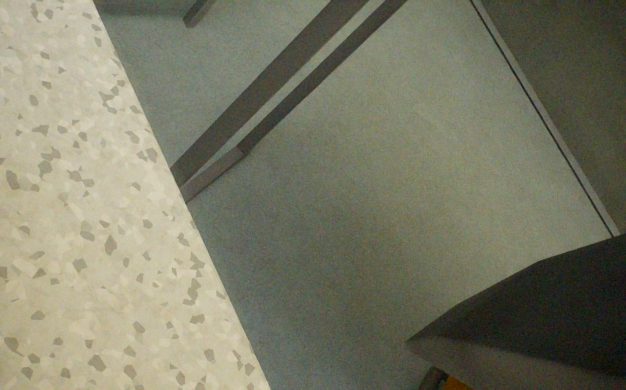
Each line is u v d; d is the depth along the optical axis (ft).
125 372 0.521
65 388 0.492
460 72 7.379
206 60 5.365
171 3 5.437
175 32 5.318
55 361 0.497
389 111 6.370
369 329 5.039
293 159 5.400
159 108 4.893
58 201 0.554
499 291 0.316
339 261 5.180
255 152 5.211
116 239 0.568
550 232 6.938
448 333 0.295
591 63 7.473
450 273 5.815
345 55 4.384
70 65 0.621
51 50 0.617
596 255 0.294
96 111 0.614
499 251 6.329
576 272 0.285
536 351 0.228
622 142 7.373
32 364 0.487
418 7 7.510
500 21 8.024
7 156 0.548
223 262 4.600
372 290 5.232
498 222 6.525
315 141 5.633
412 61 6.962
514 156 7.213
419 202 6.013
